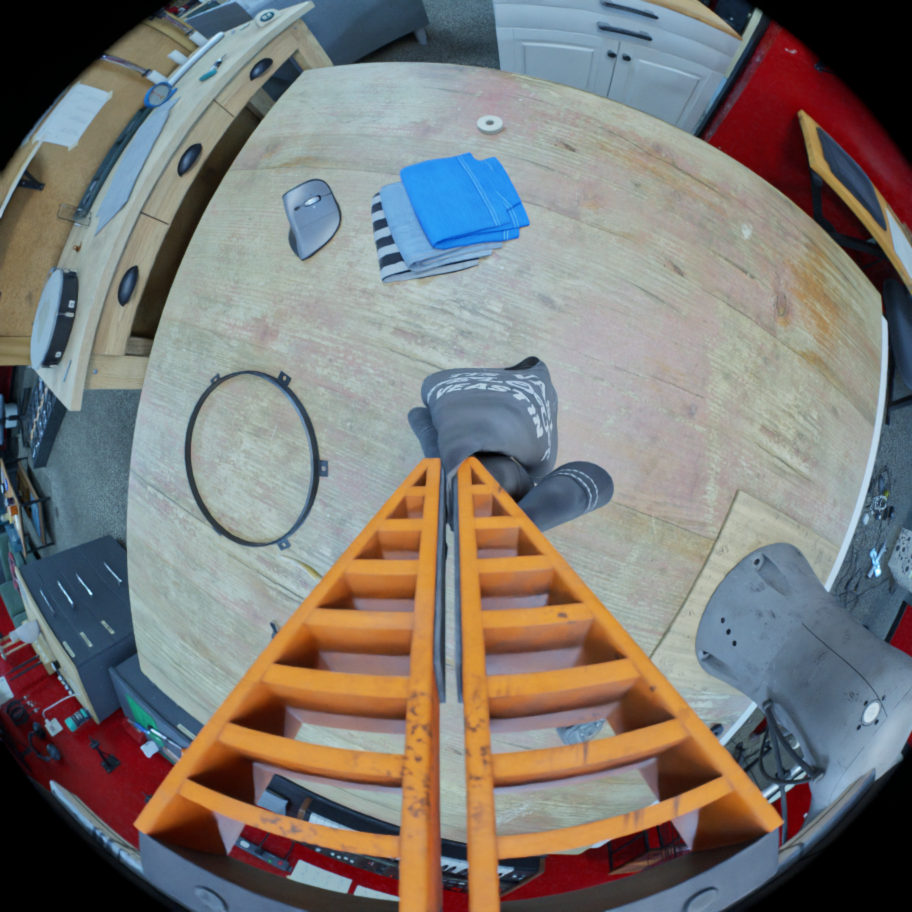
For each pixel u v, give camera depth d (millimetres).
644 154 397
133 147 423
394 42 1042
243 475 528
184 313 518
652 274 423
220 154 959
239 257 494
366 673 60
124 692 802
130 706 810
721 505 442
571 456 464
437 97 424
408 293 468
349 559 64
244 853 594
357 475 502
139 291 634
